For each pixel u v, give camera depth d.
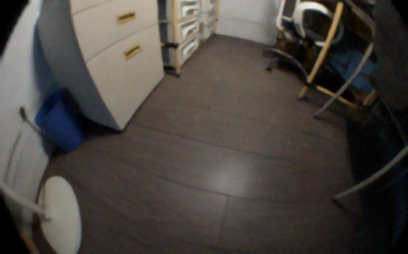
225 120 0.615
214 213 0.373
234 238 0.322
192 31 0.869
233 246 0.305
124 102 0.486
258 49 1.312
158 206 0.369
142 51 0.496
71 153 0.418
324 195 0.398
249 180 0.449
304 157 0.516
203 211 0.375
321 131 0.625
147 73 0.592
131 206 0.352
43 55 0.215
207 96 0.709
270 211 0.378
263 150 0.530
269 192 0.421
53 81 0.336
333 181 0.435
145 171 0.438
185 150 0.506
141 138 0.520
